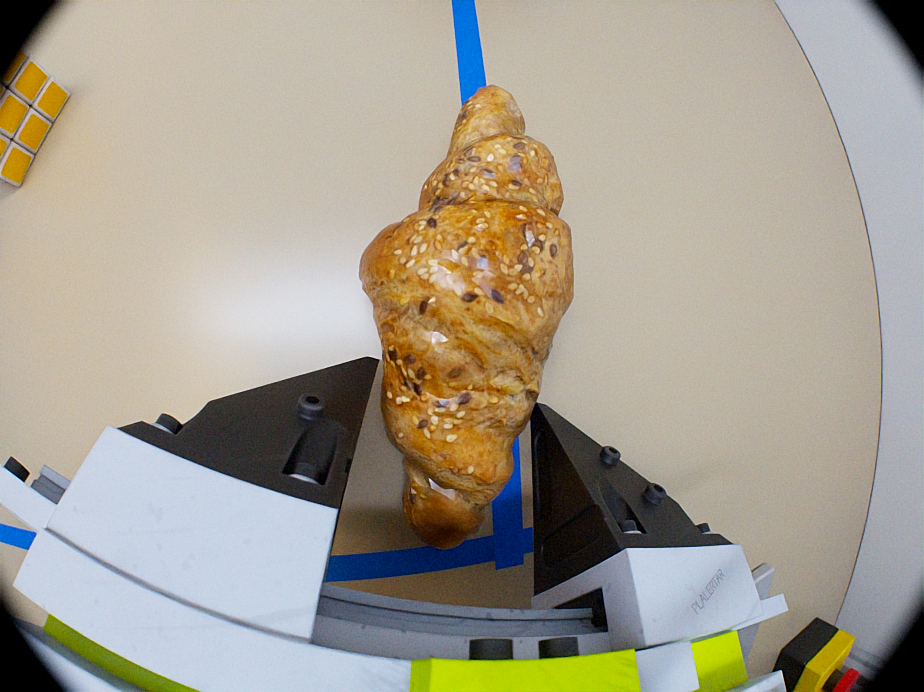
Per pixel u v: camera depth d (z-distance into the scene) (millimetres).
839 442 193
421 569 127
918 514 156
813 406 182
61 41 88
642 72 160
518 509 135
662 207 156
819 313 187
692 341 156
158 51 107
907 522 167
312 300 123
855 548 213
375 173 129
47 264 96
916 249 170
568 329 142
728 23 190
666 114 161
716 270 162
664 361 152
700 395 156
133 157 107
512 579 134
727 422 161
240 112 118
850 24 155
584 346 143
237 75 117
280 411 69
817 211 194
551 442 104
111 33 98
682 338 155
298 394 77
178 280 112
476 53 139
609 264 147
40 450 92
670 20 171
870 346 212
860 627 179
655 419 150
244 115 118
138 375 107
